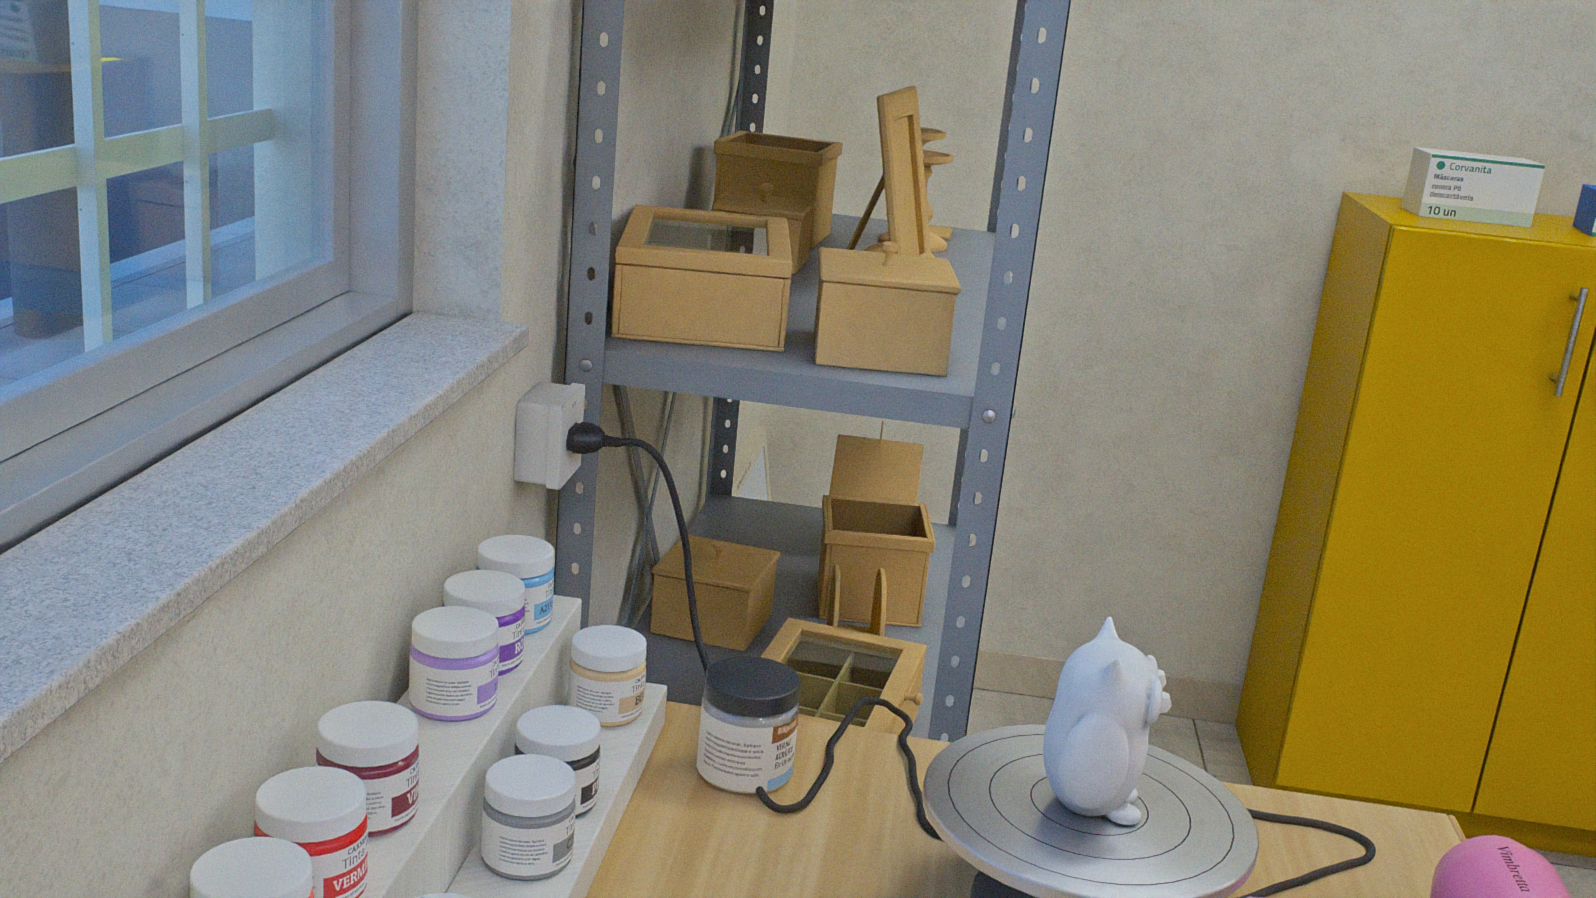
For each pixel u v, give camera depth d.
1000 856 0.961
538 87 1.250
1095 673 0.978
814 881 1.075
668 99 1.763
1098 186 2.804
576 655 1.173
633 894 1.041
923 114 2.805
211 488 0.825
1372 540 2.532
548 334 1.378
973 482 1.385
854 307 1.400
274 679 0.884
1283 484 2.923
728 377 1.387
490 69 1.169
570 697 1.187
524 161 1.238
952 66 2.774
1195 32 2.706
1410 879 1.151
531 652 1.144
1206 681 3.049
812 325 1.562
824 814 1.160
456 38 1.166
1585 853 2.711
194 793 0.802
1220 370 2.875
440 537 1.149
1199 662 3.049
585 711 1.077
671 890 1.049
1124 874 0.955
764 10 2.392
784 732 1.166
